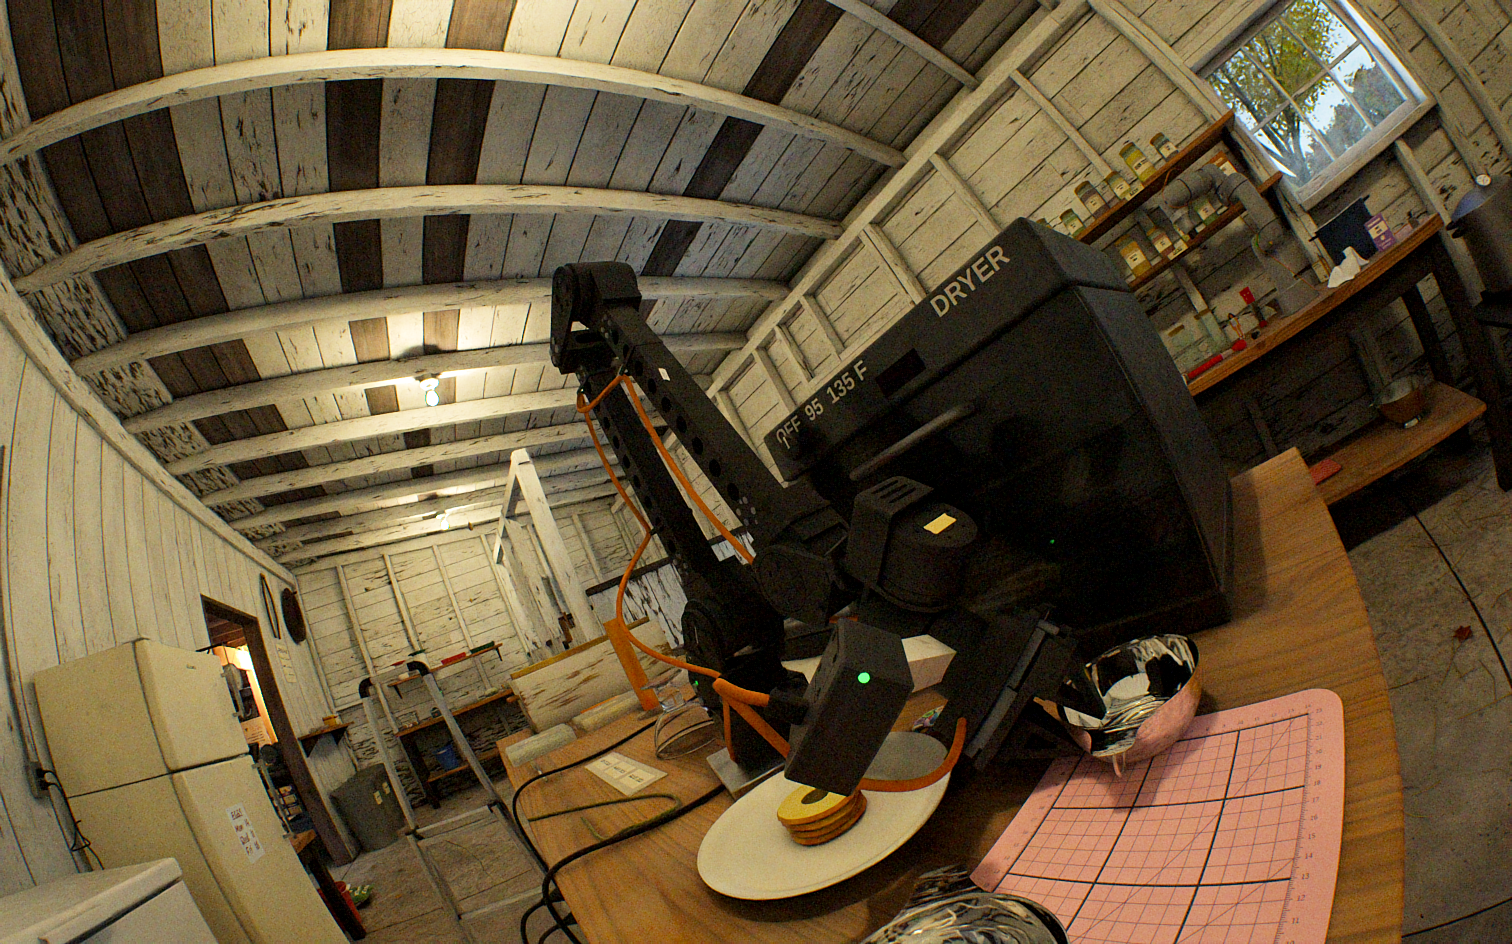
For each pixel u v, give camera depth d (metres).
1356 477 0.785
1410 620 0.455
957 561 0.273
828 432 0.489
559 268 0.526
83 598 0.860
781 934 0.203
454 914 1.105
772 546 0.369
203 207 1.062
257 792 1.071
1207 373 1.139
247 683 7.998
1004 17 1.618
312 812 2.482
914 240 2.555
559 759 0.867
